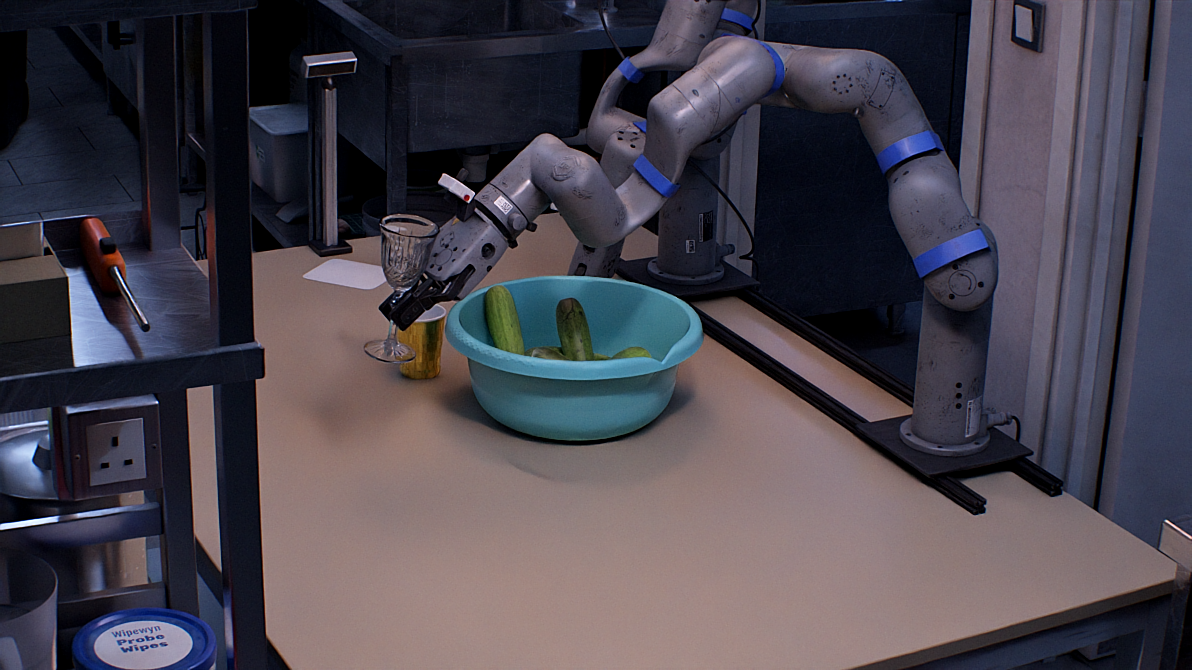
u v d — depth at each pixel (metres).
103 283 1.752
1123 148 3.536
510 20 5.070
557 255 3.639
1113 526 2.698
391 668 2.328
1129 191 3.574
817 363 3.207
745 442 2.927
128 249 1.873
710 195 3.412
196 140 6.252
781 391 3.101
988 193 3.782
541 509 2.715
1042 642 2.501
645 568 2.570
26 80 7.702
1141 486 3.758
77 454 1.860
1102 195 3.536
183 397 1.930
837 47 5.009
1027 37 3.580
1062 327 3.620
